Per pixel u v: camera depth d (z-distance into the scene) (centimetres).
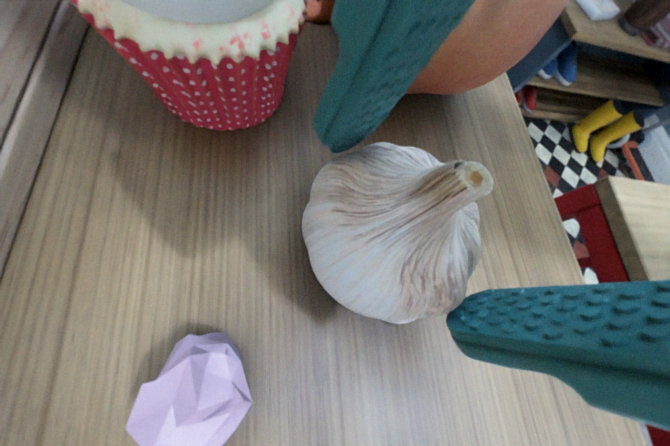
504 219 12.3
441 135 13.0
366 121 6.4
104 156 8.8
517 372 10.0
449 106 13.8
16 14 7.3
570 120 151.3
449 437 8.7
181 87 7.9
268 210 9.6
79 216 8.0
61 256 7.6
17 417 6.4
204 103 8.6
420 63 5.2
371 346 9.0
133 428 5.8
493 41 8.5
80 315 7.3
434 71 9.8
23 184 7.6
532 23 8.2
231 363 6.6
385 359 8.9
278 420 7.7
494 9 7.8
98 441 6.6
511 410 9.5
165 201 8.8
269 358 8.1
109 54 10.0
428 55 5.2
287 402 7.8
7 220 7.2
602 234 27.5
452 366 9.4
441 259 5.9
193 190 9.1
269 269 8.9
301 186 10.2
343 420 8.1
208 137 9.9
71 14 9.2
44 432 6.4
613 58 151.3
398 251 5.7
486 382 9.6
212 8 6.1
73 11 9.3
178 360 6.0
